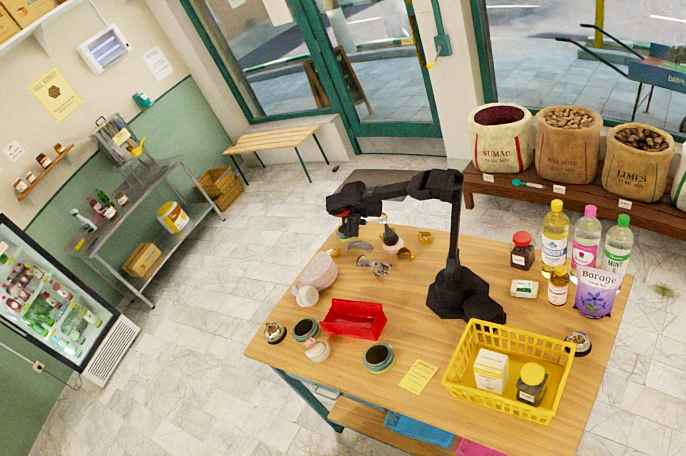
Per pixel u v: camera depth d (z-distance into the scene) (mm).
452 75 1993
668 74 1885
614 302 1133
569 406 1049
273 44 6605
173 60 2269
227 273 2879
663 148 1649
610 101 2836
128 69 2011
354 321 1309
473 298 1174
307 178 3173
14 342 2296
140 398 2611
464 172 2312
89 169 2239
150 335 2858
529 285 1181
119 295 3039
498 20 4353
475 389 1123
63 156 1995
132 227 2851
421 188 859
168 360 2673
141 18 1808
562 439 1023
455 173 845
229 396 2383
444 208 2590
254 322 2576
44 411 2745
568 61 3322
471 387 1128
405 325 1259
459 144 2526
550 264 1144
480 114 2008
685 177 1647
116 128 2035
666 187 1946
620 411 1823
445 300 1206
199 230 3302
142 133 2459
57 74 1589
